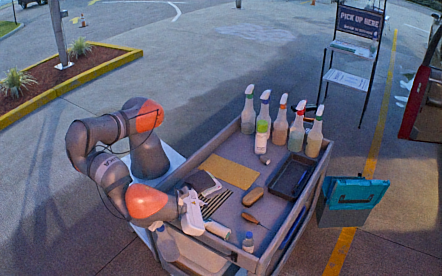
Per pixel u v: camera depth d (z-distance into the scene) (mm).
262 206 1344
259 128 1568
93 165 1047
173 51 5451
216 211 1322
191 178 1485
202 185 1426
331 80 3196
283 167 1535
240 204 1357
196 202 1152
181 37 6276
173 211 1037
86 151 1098
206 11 8896
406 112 2274
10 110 3524
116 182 1029
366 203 1877
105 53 5267
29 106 3600
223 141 1769
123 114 1309
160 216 1015
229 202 1368
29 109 3614
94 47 5716
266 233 1213
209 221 1118
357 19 3004
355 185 1719
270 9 9384
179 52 5389
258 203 1360
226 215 1302
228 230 1169
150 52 5457
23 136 3126
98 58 5059
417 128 2215
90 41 6071
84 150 1096
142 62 5004
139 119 1354
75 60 5089
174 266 1573
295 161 1606
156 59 5103
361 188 1764
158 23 7612
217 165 1580
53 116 3514
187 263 1592
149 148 1536
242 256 1058
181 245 1512
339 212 1982
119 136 1280
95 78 4503
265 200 1375
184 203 1120
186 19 7900
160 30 6910
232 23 7386
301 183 1461
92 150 1137
